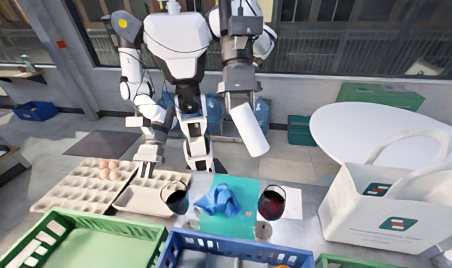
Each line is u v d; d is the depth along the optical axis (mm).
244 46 429
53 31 2114
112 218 543
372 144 1088
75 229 635
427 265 543
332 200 572
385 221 484
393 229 500
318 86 2045
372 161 503
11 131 2592
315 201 721
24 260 508
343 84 1934
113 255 567
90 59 2342
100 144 2307
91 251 577
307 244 595
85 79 2528
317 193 751
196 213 689
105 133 2501
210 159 1278
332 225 552
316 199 728
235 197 698
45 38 2087
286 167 1943
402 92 1700
